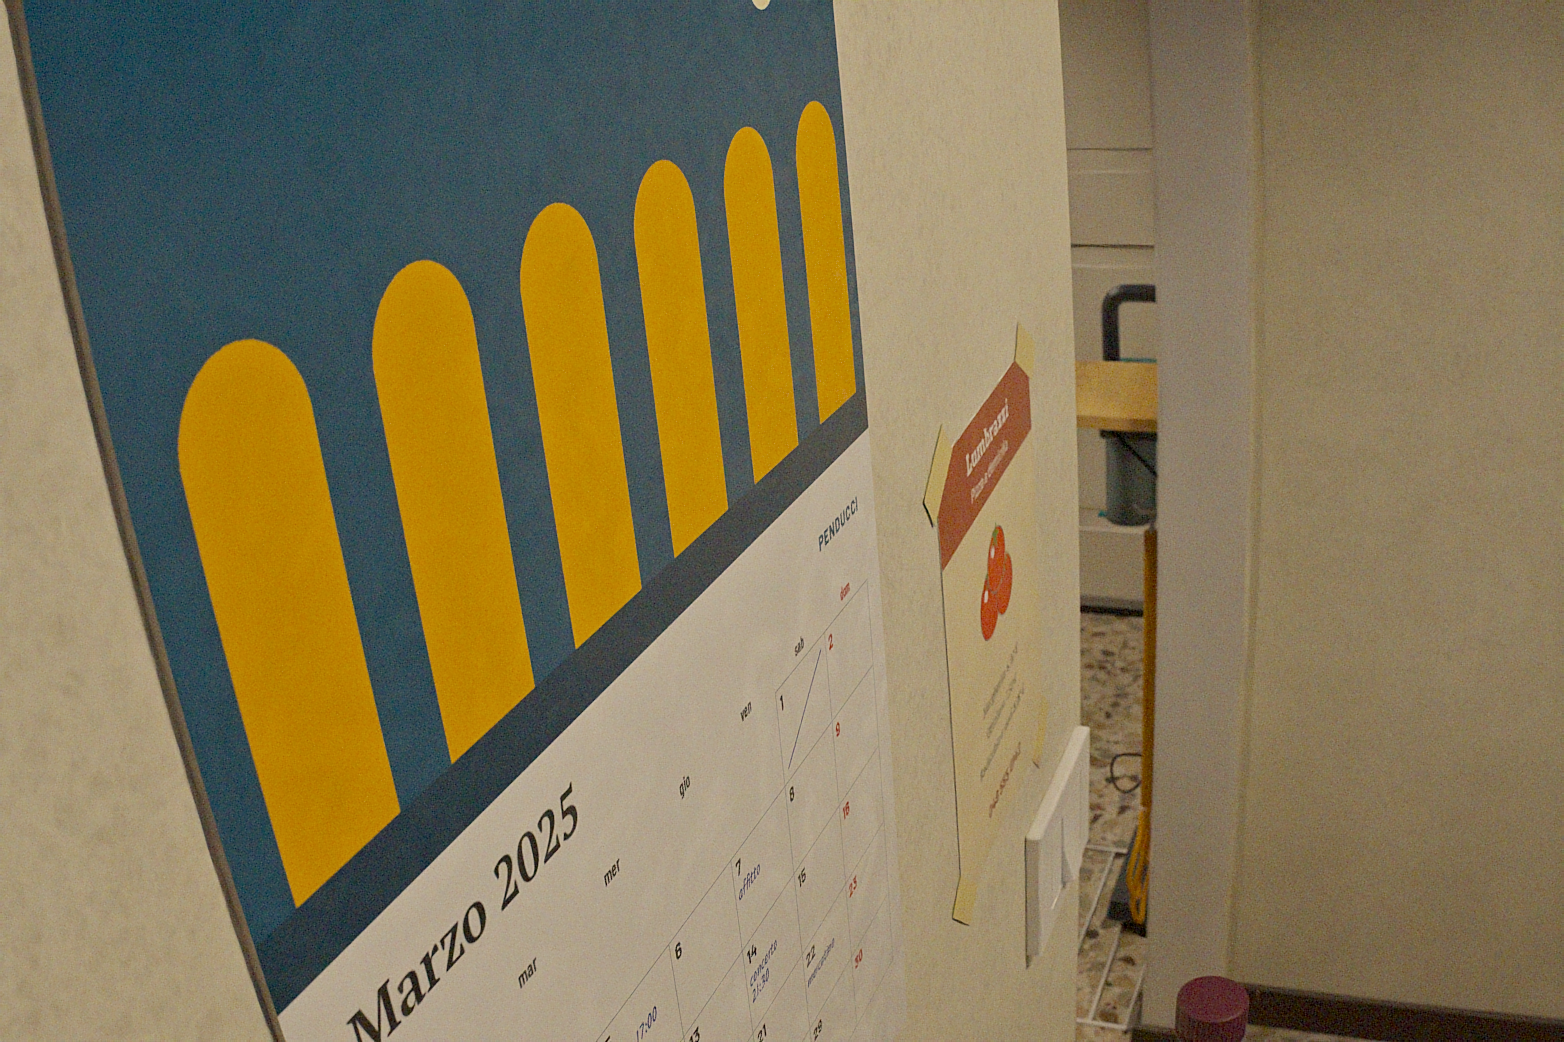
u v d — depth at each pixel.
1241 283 1.709
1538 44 1.567
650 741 0.366
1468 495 1.815
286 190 0.234
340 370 0.251
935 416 0.567
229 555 0.229
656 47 0.342
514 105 0.291
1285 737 2.053
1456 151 1.658
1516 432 1.758
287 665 0.244
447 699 0.287
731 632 0.405
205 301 0.219
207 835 0.231
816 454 0.452
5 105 0.183
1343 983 2.169
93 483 0.205
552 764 0.325
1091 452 3.474
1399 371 1.793
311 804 0.251
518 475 0.304
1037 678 0.755
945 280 0.568
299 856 0.249
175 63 0.208
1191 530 1.856
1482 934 2.041
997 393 0.644
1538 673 1.863
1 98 0.182
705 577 0.388
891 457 0.523
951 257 0.573
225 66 0.217
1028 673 0.736
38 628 0.197
